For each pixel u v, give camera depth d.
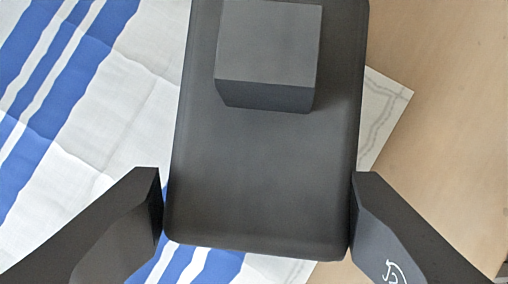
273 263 0.196
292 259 0.196
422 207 0.196
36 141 0.210
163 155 0.205
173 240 0.159
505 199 0.194
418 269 0.116
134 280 0.199
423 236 0.126
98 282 0.128
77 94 0.211
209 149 0.158
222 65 0.131
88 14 0.216
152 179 0.150
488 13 0.204
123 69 0.211
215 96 0.160
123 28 0.214
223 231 0.154
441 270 0.115
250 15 0.133
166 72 0.209
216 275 0.197
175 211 0.156
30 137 0.210
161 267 0.199
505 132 0.197
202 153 0.158
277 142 0.157
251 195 0.155
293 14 0.132
